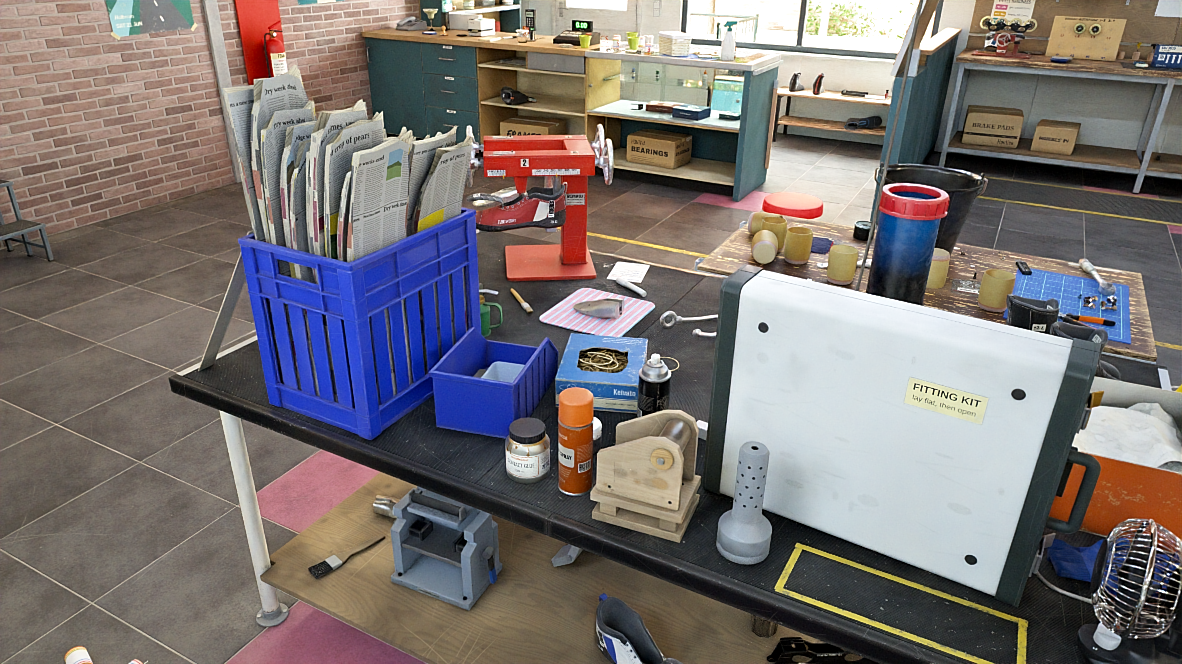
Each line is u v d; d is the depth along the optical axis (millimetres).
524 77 6988
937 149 7332
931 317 1221
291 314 1625
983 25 6444
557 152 2311
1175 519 1354
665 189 6111
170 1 5350
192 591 2332
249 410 1764
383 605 2052
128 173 5365
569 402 1418
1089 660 1158
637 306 2261
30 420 3128
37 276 4417
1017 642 1201
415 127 7033
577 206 2447
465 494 1523
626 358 1889
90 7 4920
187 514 2639
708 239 5113
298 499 2716
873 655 1212
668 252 4893
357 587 2108
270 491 2753
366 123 1496
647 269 2523
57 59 4824
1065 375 1091
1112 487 1377
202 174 5853
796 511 1417
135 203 5452
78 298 4162
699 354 2016
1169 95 5845
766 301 1300
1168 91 5839
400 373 1695
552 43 6334
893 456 1277
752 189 6080
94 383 3389
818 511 1392
